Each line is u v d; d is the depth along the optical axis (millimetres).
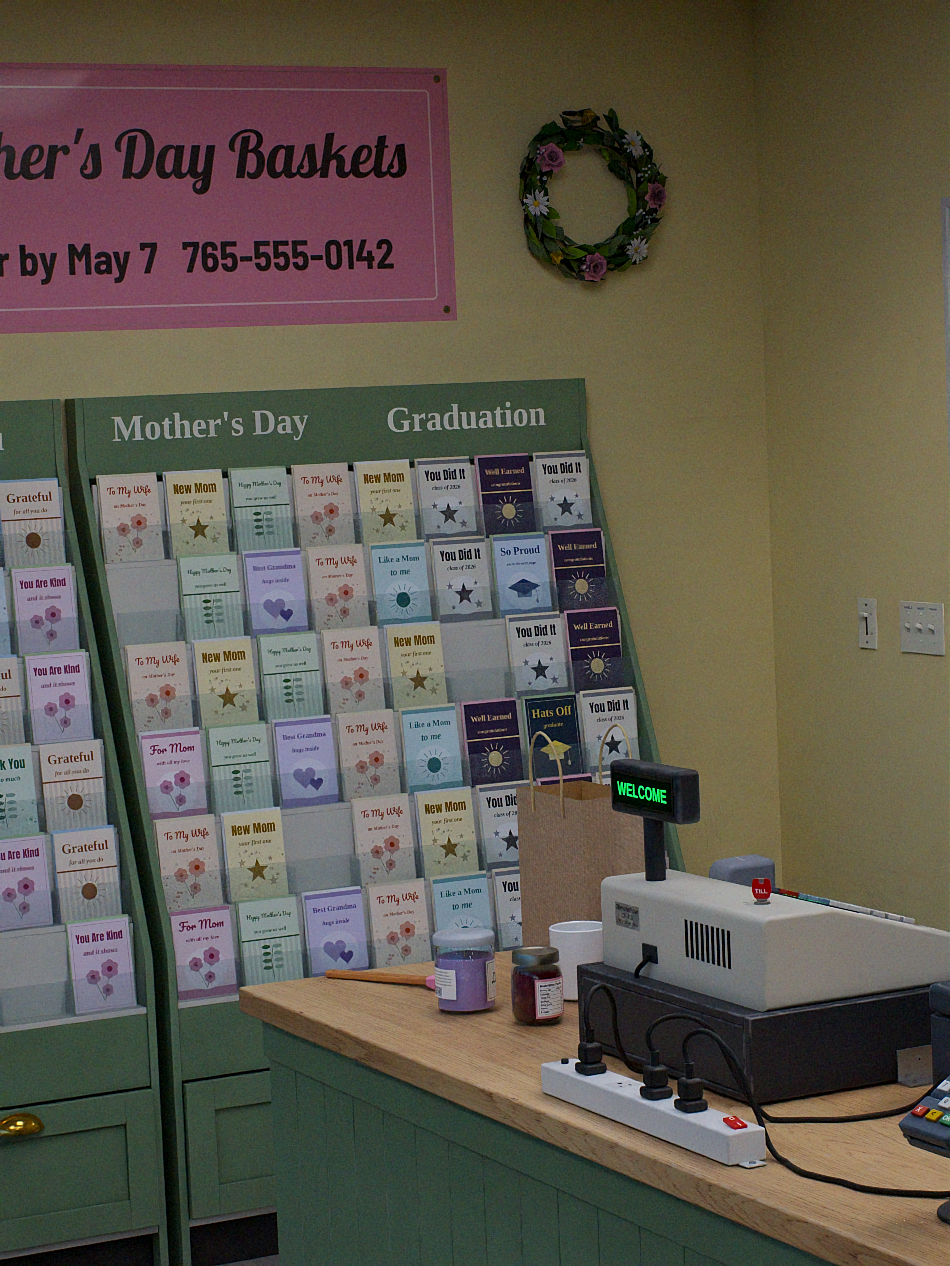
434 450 6593
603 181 6823
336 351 6541
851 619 6797
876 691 6728
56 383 6252
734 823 7071
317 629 6357
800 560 6968
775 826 7124
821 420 6846
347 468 6455
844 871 6898
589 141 6738
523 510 6633
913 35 6419
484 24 6665
